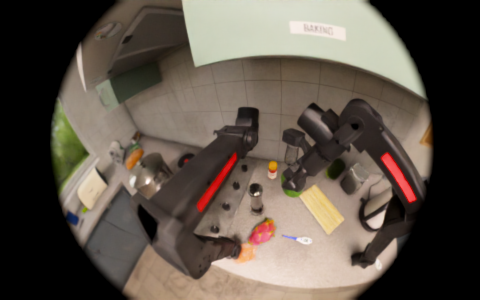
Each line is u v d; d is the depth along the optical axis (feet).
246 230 1.372
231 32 0.359
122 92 1.228
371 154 0.374
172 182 0.410
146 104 2.680
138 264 2.082
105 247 1.117
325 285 0.508
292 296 1.429
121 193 2.279
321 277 0.622
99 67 0.432
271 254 1.058
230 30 0.353
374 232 0.720
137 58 0.904
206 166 0.503
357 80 0.858
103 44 0.231
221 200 1.765
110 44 0.292
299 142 0.831
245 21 0.310
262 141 2.086
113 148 2.479
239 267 0.966
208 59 0.476
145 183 1.314
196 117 2.288
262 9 0.254
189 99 2.042
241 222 1.473
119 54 0.501
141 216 0.323
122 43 0.376
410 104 0.459
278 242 1.170
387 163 0.294
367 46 0.175
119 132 3.257
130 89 1.359
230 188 1.923
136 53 0.738
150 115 2.951
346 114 0.429
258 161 2.328
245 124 1.026
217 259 0.550
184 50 1.389
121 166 2.755
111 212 1.798
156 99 2.379
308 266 0.806
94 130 2.134
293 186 0.694
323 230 1.124
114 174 2.475
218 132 0.818
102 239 1.153
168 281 1.885
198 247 0.294
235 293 1.802
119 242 1.702
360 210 1.074
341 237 0.942
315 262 0.818
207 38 0.399
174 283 1.877
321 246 0.961
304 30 0.264
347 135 0.452
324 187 1.633
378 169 1.335
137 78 1.418
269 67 1.261
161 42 0.823
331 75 1.003
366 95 0.891
